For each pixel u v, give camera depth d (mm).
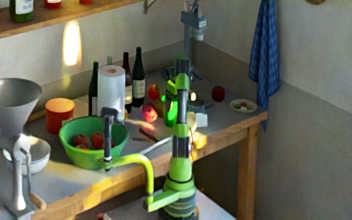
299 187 3856
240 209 3930
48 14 3432
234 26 4061
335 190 3685
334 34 3571
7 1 3508
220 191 4311
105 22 3899
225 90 3996
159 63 4198
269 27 3743
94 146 3398
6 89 3024
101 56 3925
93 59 3895
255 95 4007
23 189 3126
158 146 3461
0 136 2968
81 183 3175
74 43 3798
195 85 4038
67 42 3770
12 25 3301
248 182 3872
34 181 3180
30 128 3577
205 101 3844
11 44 3565
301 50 3732
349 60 3526
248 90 4042
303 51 3724
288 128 3861
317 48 3657
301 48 3731
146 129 3598
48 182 3176
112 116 3004
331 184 3699
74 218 4018
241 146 3865
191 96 3481
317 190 3770
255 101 4013
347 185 3627
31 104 2870
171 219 3264
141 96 3772
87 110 3752
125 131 3376
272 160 3974
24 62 3631
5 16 3395
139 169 3322
